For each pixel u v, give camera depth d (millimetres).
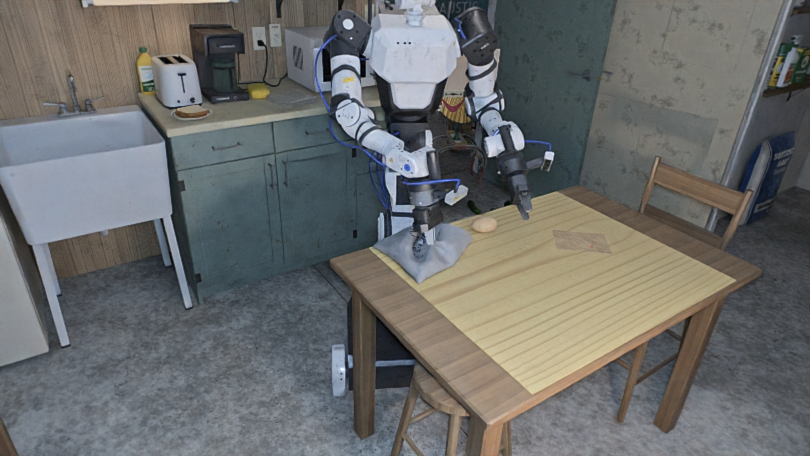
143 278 2808
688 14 2842
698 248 1805
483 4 5605
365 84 2815
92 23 2386
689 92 2963
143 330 2451
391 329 1407
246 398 2122
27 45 2290
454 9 5430
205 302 2650
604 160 3439
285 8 2830
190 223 2401
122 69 2526
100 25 2405
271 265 2739
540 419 2086
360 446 1945
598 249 1765
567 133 3337
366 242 3141
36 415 2010
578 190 2186
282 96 2568
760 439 2043
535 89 3475
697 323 1822
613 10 2904
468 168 4309
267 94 2578
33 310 2146
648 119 3166
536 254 1725
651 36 3004
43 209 2039
